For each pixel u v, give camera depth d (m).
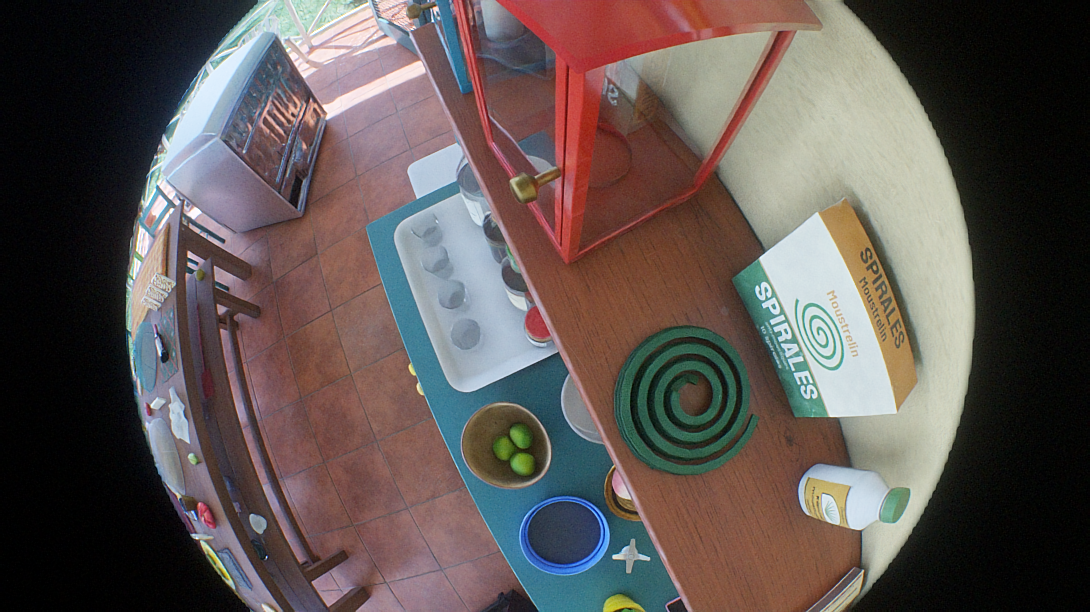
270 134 1.415
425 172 1.471
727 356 0.278
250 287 1.766
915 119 0.091
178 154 0.910
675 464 0.251
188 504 0.710
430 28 0.363
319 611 0.985
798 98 0.181
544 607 0.688
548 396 0.797
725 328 0.282
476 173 0.314
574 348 0.281
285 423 1.605
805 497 0.237
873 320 0.156
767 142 0.233
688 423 0.257
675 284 0.290
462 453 0.708
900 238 0.149
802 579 0.229
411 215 0.890
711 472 0.259
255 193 1.472
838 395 0.201
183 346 0.963
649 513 0.253
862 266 0.162
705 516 0.251
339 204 1.859
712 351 0.268
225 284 1.774
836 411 0.207
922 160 0.103
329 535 1.479
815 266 0.188
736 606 0.229
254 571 0.755
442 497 1.543
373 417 1.620
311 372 1.664
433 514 1.525
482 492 0.753
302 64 2.186
